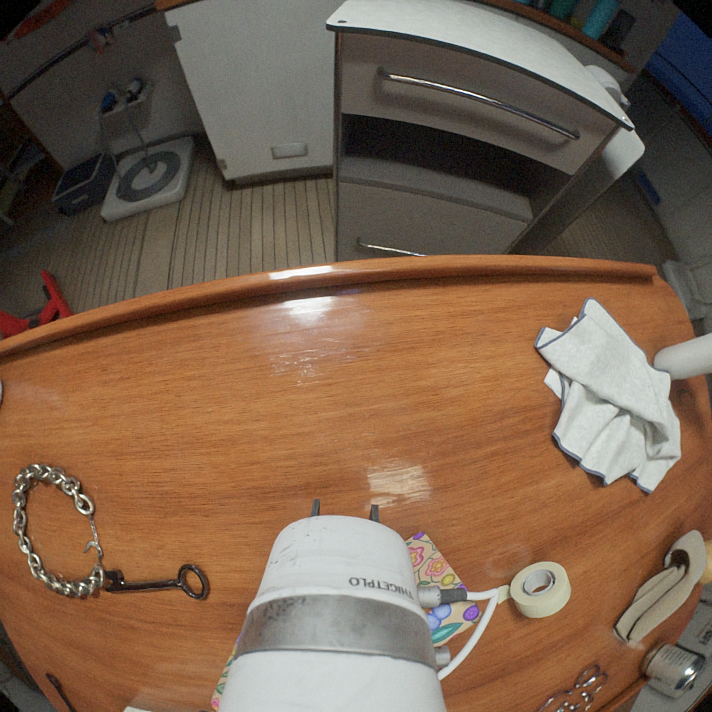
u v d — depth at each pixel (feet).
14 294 3.116
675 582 0.556
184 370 0.763
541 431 0.800
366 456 0.752
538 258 0.858
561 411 0.819
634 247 4.301
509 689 0.579
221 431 0.736
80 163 3.200
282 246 3.567
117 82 2.226
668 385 0.793
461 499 0.741
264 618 0.231
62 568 0.564
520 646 0.630
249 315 0.813
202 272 3.415
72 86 1.818
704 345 0.633
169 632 0.573
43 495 0.618
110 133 3.030
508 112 0.917
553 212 1.732
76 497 0.596
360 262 0.795
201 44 1.484
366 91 0.955
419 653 0.206
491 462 0.769
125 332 0.772
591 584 0.687
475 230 1.805
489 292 0.889
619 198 4.658
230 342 0.791
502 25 0.853
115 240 3.453
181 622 0.589
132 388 0.737
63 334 0.707
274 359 0.790
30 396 0.686
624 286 0.974
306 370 0.790
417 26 0.667
